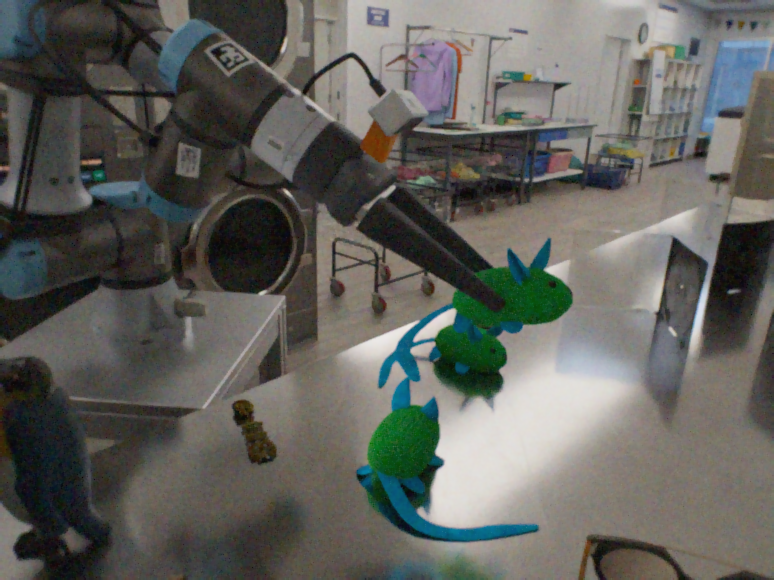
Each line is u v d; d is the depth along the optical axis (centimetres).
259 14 275.1
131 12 60.1
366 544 43.3
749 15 1108.9
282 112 44.7
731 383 68.9
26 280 60.1
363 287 387.5
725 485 51.1
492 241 510.4
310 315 298.2
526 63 723.6
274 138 44.9
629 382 68.4
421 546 43.3
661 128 1018.4
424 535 44.4
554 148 785.8
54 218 60.3
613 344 78.3
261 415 59.3
